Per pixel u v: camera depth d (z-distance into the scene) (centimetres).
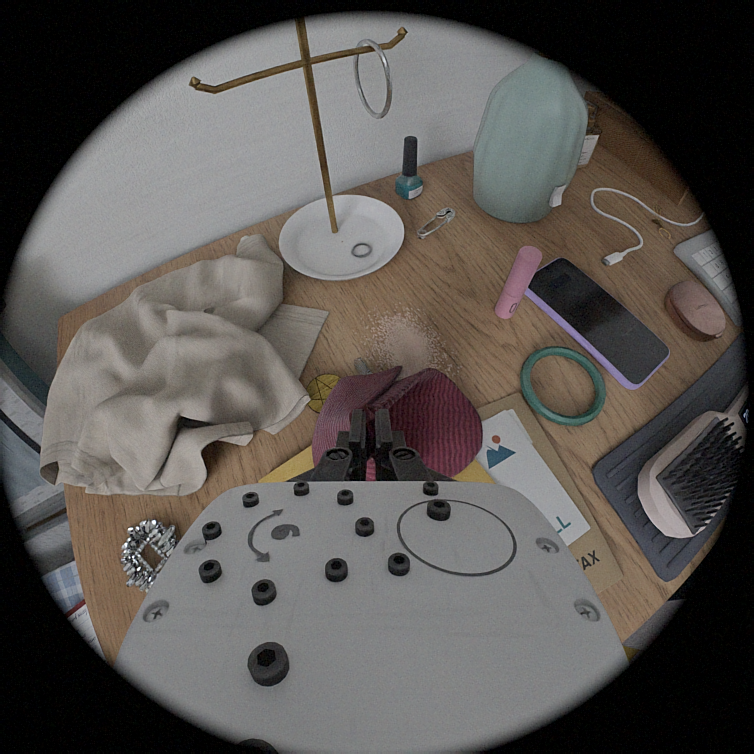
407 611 5.5
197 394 23.7
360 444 13.7
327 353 30.6
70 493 26.0
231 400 26.0
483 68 36.3
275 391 27.9
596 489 24.1
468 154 43.6
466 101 39.8
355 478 13.3
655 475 21.5
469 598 5.7
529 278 26.2
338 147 38.4
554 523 22.9
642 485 22.4
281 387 27.6
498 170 31.4
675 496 20.1
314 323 31.9
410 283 33.7
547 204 33.7
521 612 5.4
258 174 36.8
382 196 40.1
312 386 28.6
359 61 30.7
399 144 41.6
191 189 34.5
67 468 26.4
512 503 8.9
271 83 29.2
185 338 26.7
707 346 28.8
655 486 21.2
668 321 30.3
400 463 12.4
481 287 33.0
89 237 32.5
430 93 37.1
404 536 7.4
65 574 44.9
